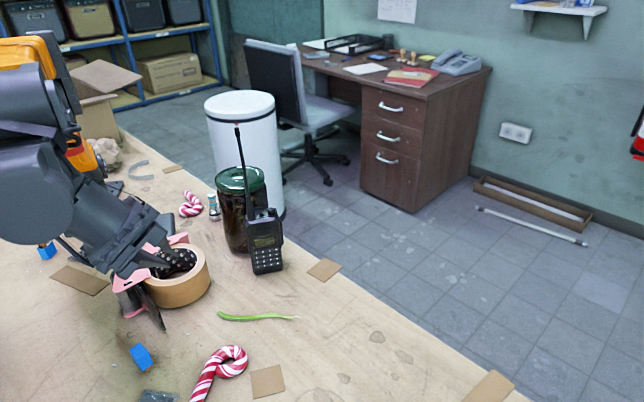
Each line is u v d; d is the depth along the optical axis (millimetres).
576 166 2226
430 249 2094
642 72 1860
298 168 2850
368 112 2249
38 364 560
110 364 559
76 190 395
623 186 2102
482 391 519
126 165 1054
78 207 392
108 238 415
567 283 1879
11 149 339
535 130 2304
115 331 606
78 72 1258
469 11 2298
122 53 3821
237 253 754
